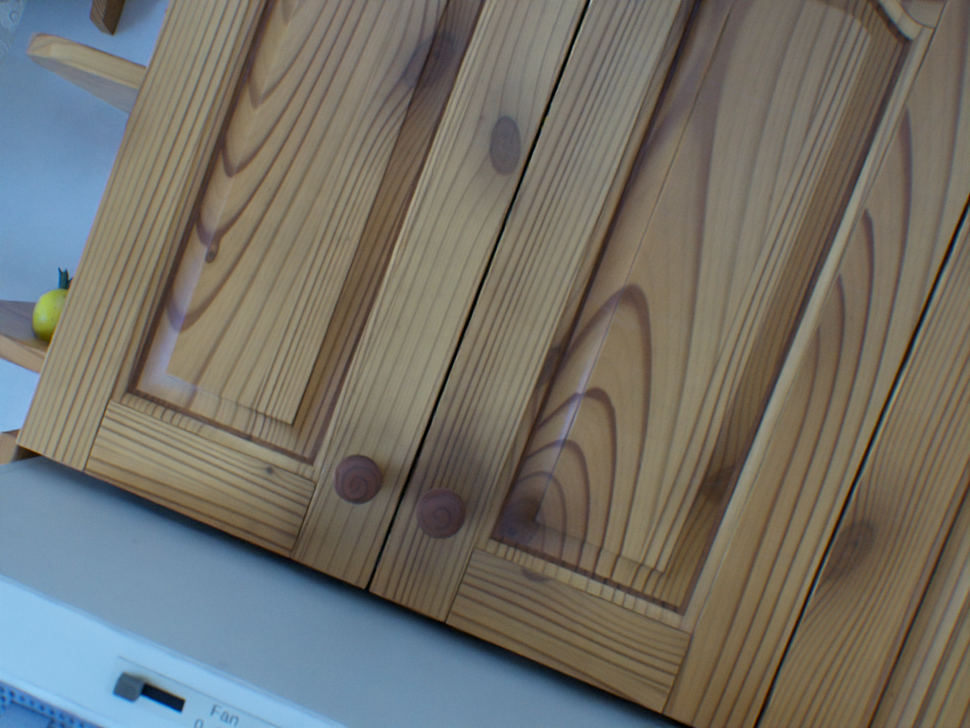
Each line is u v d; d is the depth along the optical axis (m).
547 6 0.616
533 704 0.582
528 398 0.620
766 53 0.597
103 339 0.661
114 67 0.720
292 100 0.641
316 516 0.641
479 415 0.625
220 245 0.649
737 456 0.613
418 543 0.631
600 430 0.614
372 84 0.633
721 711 0.605
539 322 0.619
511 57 0.619
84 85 0.846
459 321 0.626
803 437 0.596
